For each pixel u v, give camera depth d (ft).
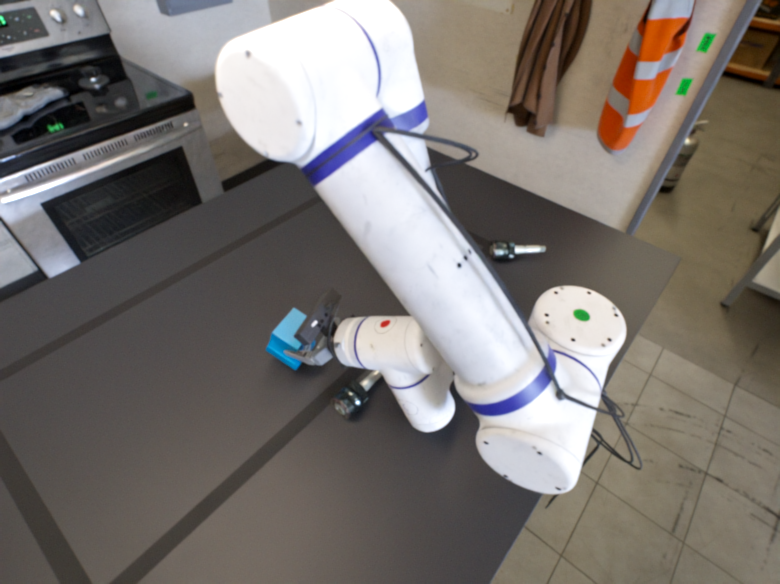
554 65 5.291
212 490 2.696
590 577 4.945
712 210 9.943
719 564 5.071
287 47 1.454
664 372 6.882
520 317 1.847
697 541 5.231
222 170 9.506
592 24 5.192
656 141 5.443
